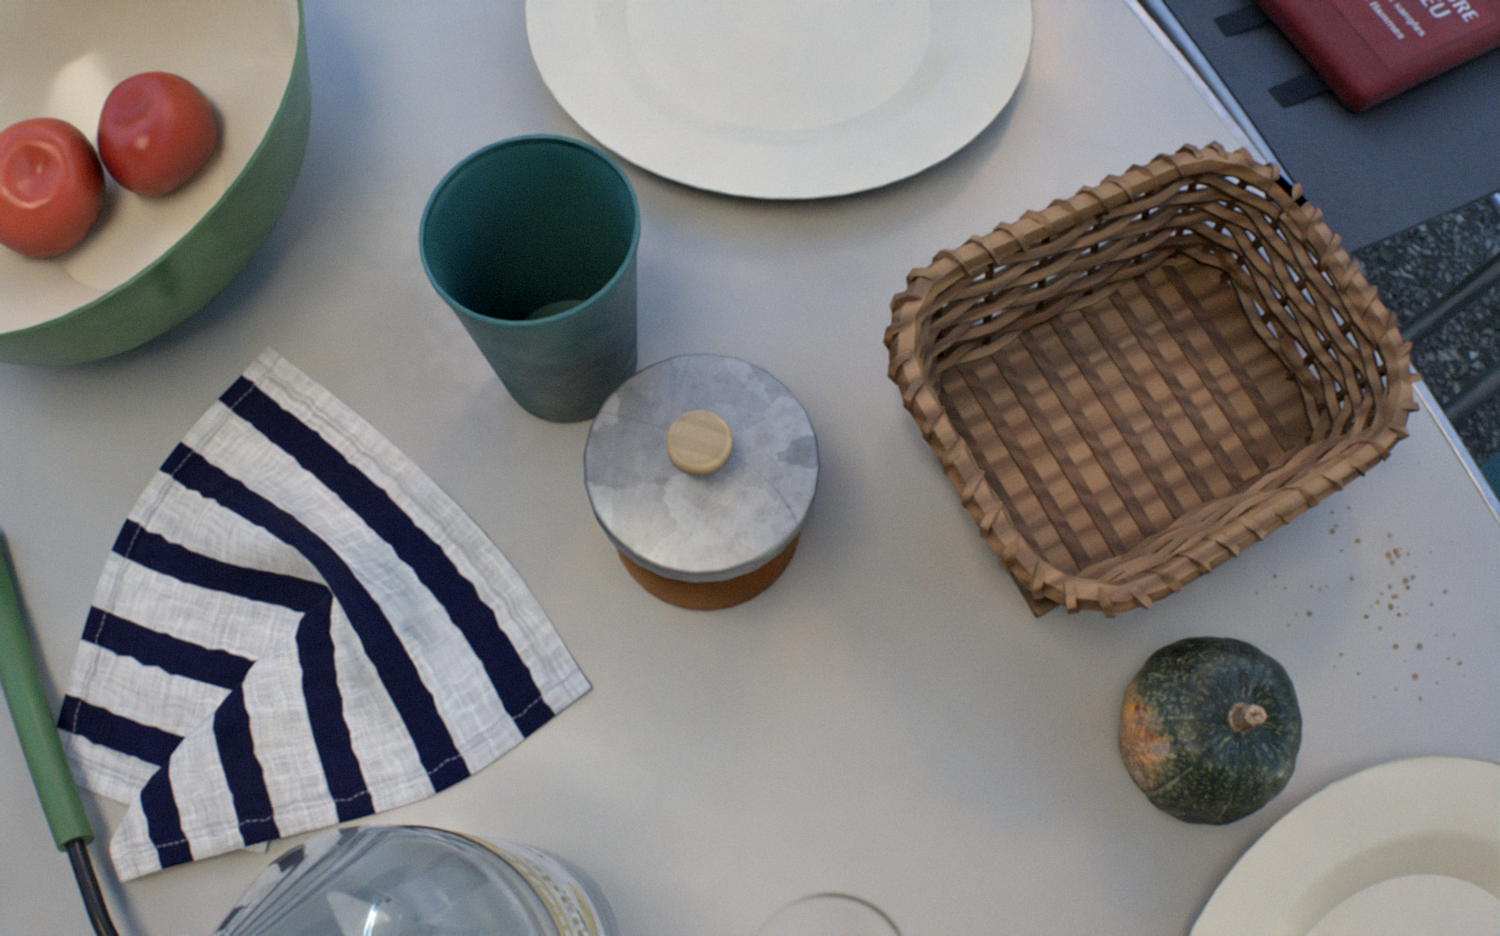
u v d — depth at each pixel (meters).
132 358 0.503
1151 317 0.500
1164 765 0.399
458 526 0.472
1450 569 0.464
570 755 0.442
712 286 0.512
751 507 0.399
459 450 0.486
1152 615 0.460
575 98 0.526
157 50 0.539
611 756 0.442
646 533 0.396
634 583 0.466
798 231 0.522
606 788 0.438
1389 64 0.850
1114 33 0.565
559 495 0.479
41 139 0.476
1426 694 0.445
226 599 0.462
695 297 0.510
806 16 0.562
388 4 0.574
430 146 0.541
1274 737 0.396
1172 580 0.396
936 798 0.435
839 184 0.508
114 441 0.489
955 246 0.519
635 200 0.398
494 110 0.547
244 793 0.427
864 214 0.525
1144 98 0.550
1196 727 0.394
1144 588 0.397
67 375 0.501
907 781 0.438
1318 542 0.469
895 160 0.514
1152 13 0.906
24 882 0.419
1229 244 0.492
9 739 0.441
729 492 0.400
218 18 0.530
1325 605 0.460
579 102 0.525
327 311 0.510
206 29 0.535
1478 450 1.242
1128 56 0.559
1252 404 0.485
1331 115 0.870
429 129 0.544
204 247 0.426
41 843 0.425
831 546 0.471
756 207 0.526
